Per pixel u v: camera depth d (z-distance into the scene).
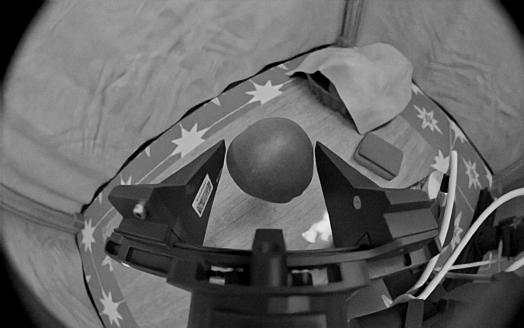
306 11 0.354
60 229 0.227
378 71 0.293
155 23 0.196
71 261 0.218
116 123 0.294
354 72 0.291
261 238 0.053
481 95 0.211
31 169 0.119
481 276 0.053
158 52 0.249
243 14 0.283
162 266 0.058
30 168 0.116
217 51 0.342
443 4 0.140
